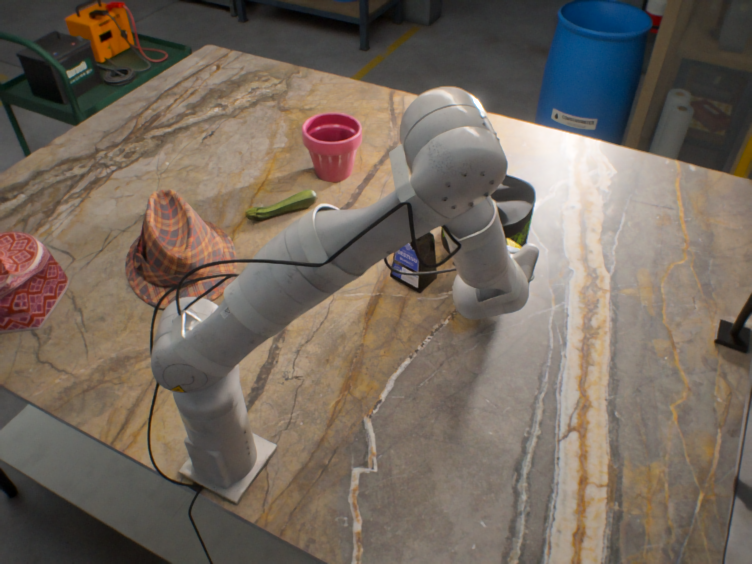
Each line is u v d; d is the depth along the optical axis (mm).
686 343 1220
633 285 1332
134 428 1090
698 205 1523
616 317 1268
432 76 3916
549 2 4751
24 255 1234
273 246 711
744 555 1838
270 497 1001
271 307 721
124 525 1674
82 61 2452
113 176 1613
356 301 1301
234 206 1523
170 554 1620
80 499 1726
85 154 1684
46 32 4415
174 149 1698
